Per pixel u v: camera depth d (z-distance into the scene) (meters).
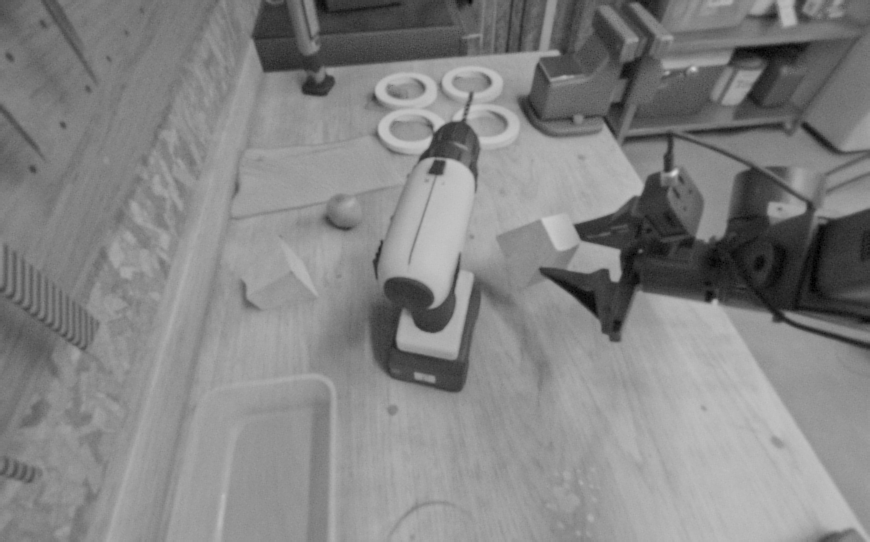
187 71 0.593
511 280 0.563
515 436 0.442
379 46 0.926
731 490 0.408
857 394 1.372
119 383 0.390
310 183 0.676
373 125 0.781
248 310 0.541
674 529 0.389
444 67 0.905
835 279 0.240
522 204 0.649
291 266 0.506
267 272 0.511
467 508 0.402
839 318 0.278
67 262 0.308
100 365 0.369
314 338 0.515
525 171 0.696
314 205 0.655
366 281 0.566
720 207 1.894
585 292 0.435
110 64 0.381
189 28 0.548
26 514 0.286
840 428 1.308
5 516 0.272
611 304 0.385
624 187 0.669
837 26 1.813
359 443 0.440
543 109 0.733
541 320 0.525
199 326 0.511
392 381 0.480
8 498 0.275
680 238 0.344
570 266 0.575
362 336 0.516
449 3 0.993
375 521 0.397
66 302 0.254
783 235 0.288
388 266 0.283
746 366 0.484
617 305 0.390
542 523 0.394
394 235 0.294
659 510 0.399
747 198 0.353
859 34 1.806
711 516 0.395
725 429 0.442
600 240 0.470
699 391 0.467
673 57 1.869
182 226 0.533
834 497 0.403
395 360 0.444
